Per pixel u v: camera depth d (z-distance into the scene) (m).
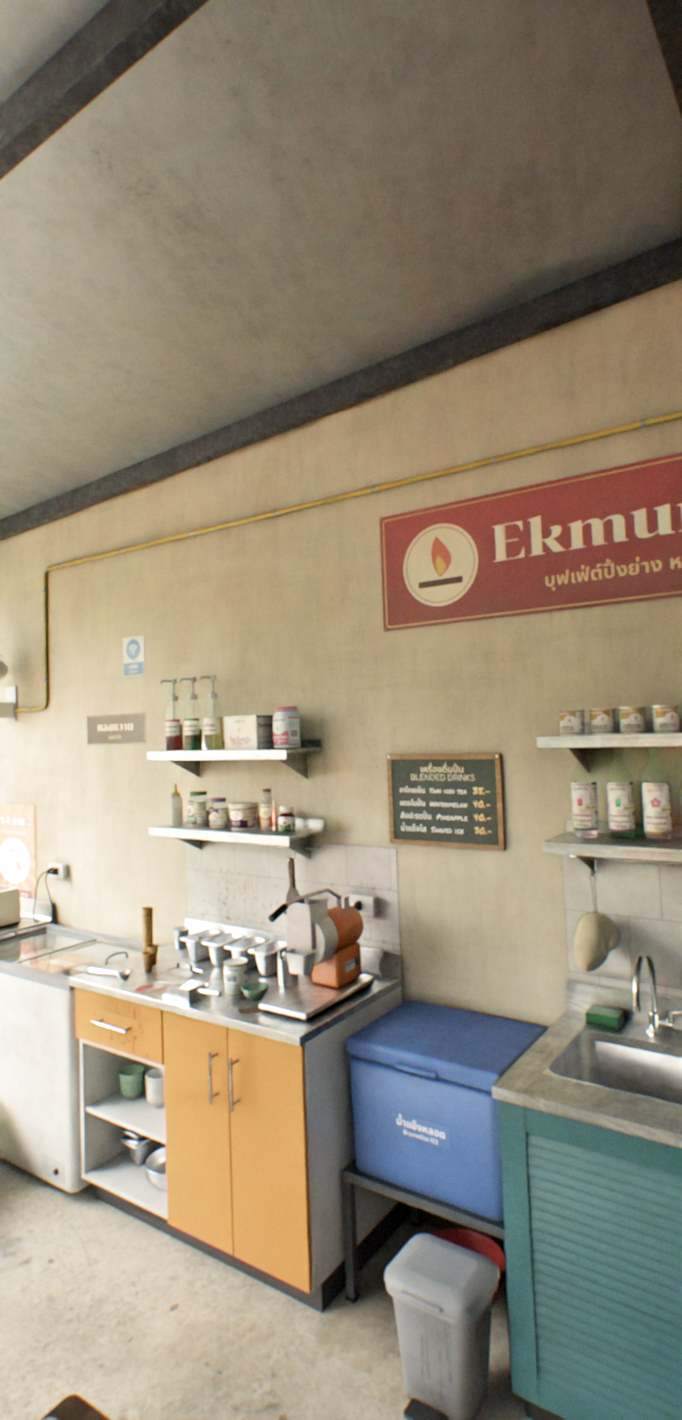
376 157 1.877
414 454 2.895
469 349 2.661
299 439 3.215
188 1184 2.615
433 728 2.818
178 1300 2.442
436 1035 2.460
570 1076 2.221
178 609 3.605
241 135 1.778
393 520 2.937
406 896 2.865
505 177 1.978
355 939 2.777
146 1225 2.821
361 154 1.863
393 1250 2.645
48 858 4.131
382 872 2.923
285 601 3.235
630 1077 2.249
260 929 3.261
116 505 3.883
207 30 1.516
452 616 2.783
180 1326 2.335
